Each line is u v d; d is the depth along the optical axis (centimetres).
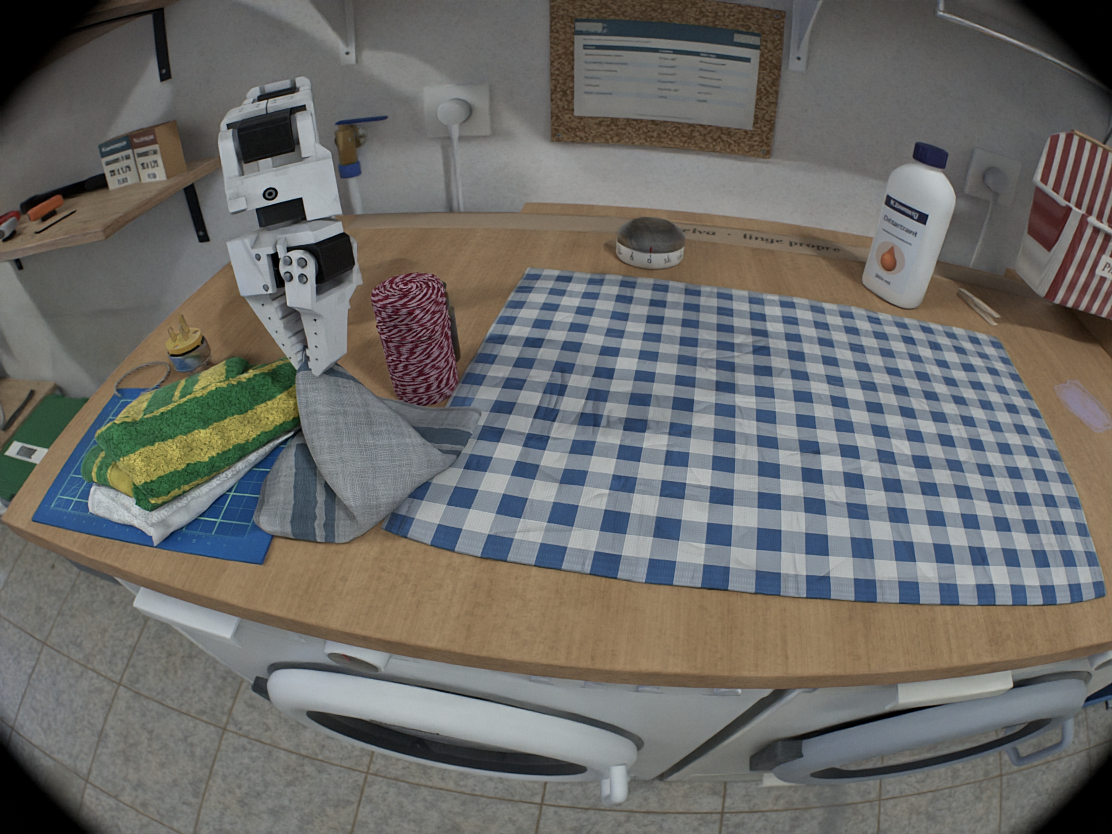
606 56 56.8
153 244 84.4
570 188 72.6
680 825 84.8
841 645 28.1
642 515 35.2
